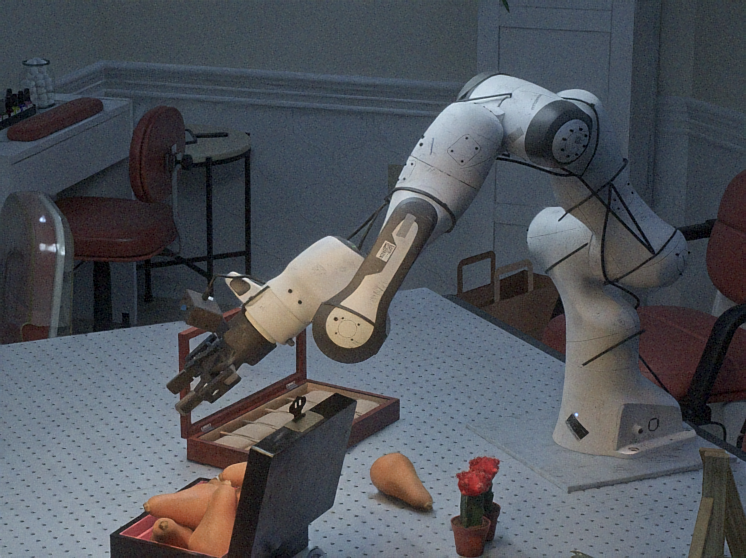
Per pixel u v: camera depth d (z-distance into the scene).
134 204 5.870
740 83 5.760
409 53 6.283
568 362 3.245
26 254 4.504
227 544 2.771
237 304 6.720
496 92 2.983
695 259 6.051
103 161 6.029
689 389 4.813
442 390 3.551
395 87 6.301
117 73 6.670
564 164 2.936
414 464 3.227
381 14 6.285
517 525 2.994
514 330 3.870
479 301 5.619
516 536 2.956
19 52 6.165
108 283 5.833
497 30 5.741
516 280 5.730
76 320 6.596
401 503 3.079
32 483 3.177
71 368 3.694
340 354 2.865
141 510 3.069
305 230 6.570
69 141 5.810
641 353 4.905
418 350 3.758
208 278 6.286
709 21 5.858
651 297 6.180
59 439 3.356
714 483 2.378
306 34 6.398
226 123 6.581
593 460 3.205
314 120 6.459
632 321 3.200
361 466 3.223
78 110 5.881
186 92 6.604
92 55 6.626
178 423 3.418
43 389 3.589
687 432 3.291
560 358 3.712
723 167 5.873
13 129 5.659
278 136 6.522
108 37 6.670
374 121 6.381
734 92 5.790
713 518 2.390
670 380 4.830
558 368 3.651
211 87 6.557
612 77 5.648
